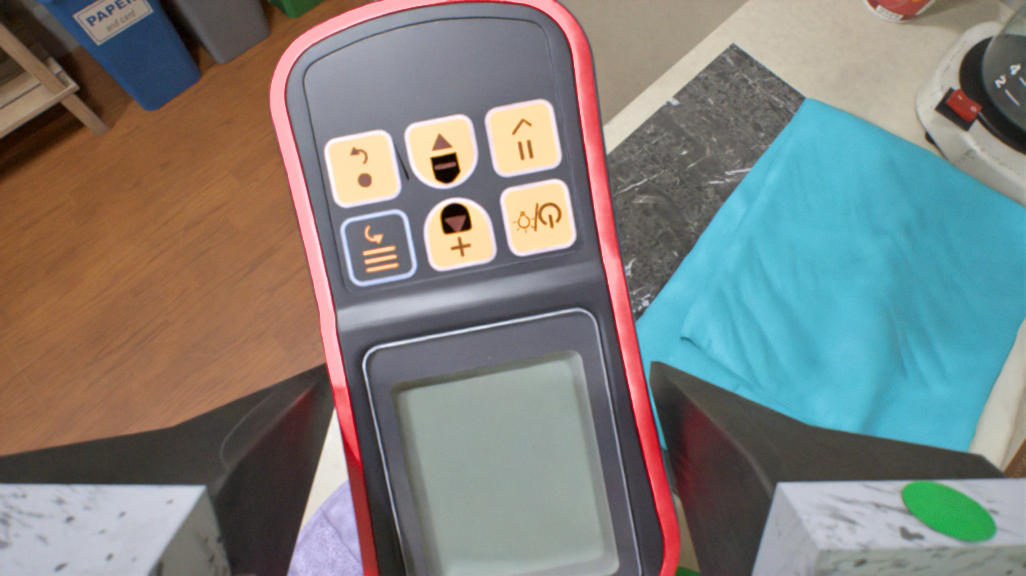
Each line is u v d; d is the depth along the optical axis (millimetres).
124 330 1306
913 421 400
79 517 67
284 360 1303
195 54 1585
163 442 86
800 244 446
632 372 116
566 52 113
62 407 1239
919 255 445
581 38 114
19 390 1246
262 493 89
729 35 540
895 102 524
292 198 117
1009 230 442
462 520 121
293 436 103
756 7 555
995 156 468
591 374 117
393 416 117
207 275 1363
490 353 116
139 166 1454
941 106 479
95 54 1289
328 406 125
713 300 419
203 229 1403
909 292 434
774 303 427
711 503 97
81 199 1413
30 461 79
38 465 78
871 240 452
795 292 431
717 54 531
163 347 1297
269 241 1402
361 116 113
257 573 87
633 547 119
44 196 1410
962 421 384
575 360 119
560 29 113
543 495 121
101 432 1226
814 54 539
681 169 483
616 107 1263
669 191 475
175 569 65
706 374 409
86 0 1185
